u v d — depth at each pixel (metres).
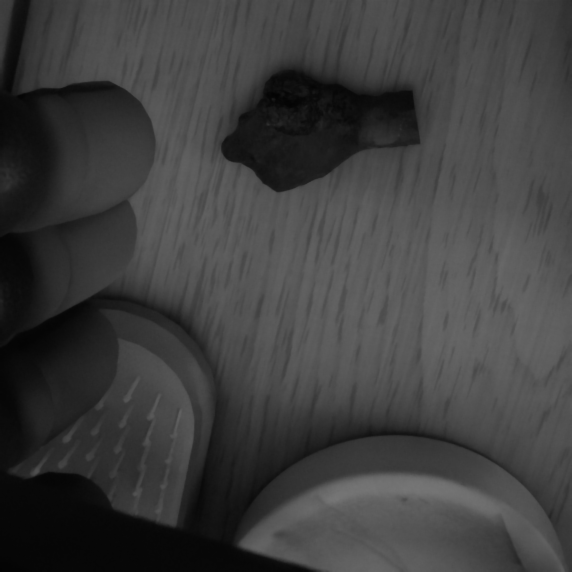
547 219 0.265
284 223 0.265
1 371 0.095
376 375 0.274
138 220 0.264
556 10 0.253
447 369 0.273
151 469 0.260
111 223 0.095
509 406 0.276
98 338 0.105
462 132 0.260
